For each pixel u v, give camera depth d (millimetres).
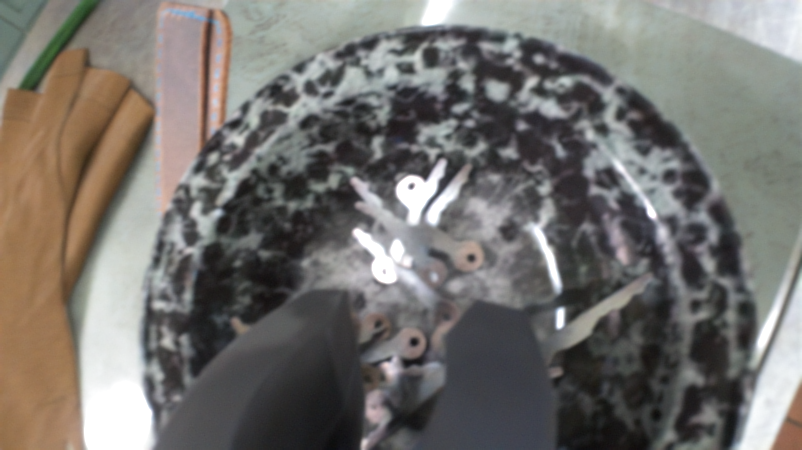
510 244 192
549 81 156
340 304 137
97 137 269
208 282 186
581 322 156
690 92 186
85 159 272
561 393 169
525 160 179
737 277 124
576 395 165
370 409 182
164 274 182
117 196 261
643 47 196
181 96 197
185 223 185
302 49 247
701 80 185
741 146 175
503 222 194
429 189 195
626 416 142
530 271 187
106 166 253
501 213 194
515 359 103
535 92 158
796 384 150
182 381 171
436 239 192
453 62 168
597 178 157
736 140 176
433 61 170
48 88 289
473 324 118
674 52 191
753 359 117
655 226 139
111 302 246
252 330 120
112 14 306
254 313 200
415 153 199
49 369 240
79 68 295
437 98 177
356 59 179
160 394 170
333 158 199
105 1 313
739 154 174
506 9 218
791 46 176
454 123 185
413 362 192
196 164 186
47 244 255
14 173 296
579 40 205
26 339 241
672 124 139
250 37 259
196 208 185
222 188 185
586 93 151
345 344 142
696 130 182
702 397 122
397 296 201
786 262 160
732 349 121
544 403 88
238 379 99
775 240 163
